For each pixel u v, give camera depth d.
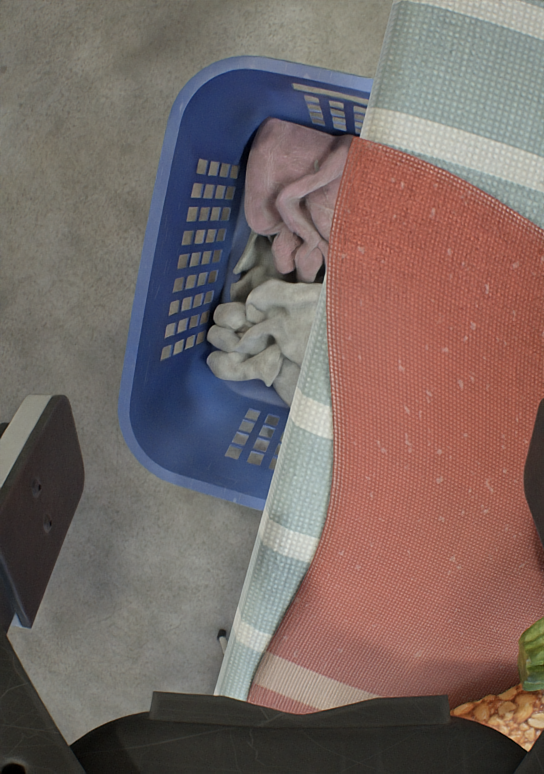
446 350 0.190
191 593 1.293
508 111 0.167
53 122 1.068
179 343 1.144
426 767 0.054
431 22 0.163
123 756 0.056
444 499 0.203
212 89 0.776
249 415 1.158
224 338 1.015
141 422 0.927
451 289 0.184
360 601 0.219
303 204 0.966
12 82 1.058
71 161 1.084
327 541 0.215
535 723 0.205
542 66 0.161
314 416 0.205
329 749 0.056
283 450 0.217
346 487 0.208
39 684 1.475
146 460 0.915
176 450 0.955
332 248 0.187
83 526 1.296
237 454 1.184
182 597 1.301
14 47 1.037
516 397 0.190
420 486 0.203
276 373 1.033
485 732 0.057
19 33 1.028
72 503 0.117
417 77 0.169
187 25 0.980
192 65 1.000
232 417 1.076
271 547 0.222
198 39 0.985
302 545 0.218
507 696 0.213
